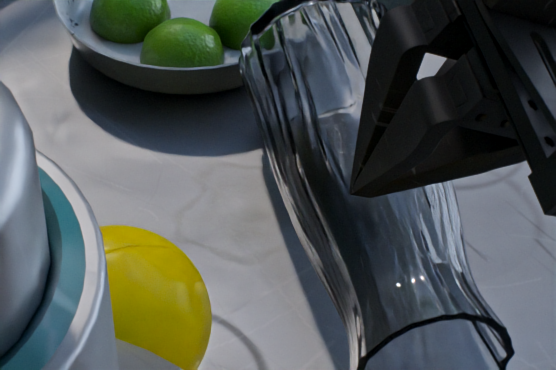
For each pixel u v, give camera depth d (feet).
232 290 1.998
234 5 2.385
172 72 2.227
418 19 1.555
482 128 1.504
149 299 1.197
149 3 2.403
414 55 1.542
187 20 2.345
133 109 2.298
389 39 1.558
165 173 2.182
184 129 2.260
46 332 0.493
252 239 2.075
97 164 2.196
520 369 1.889
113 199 2.137
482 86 1.459
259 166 2.195
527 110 1.408
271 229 2.091
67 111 2.293
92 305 0.509
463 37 1.542
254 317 1.960
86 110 2.295
